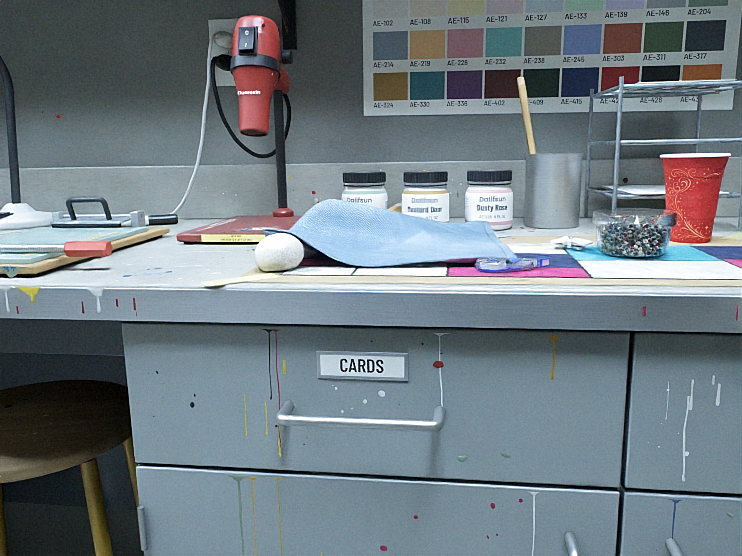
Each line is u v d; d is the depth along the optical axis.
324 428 0.644
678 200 0.802
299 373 0.636
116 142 1.228
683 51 1.060
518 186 1.122
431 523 0.649
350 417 0.600
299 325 0.628
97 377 1.279
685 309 0.559
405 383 0.623
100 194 1.233
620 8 1.061
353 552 0.668
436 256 0.735
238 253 0.803
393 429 0.591
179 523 0.690
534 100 1.108
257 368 0.641
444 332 0.607
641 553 0.624
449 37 1.106
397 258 0.726
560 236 0.893
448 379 0.616
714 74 1.061
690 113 1.079
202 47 1.170
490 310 0.583
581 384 0.599
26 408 0.971
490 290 0.582
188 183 1.204
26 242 0.797
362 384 0.629
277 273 0.665
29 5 1.198
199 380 0.653
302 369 0.635
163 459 0.677
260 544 0.681
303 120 1.171
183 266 0.719
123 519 1.397
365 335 0.619
